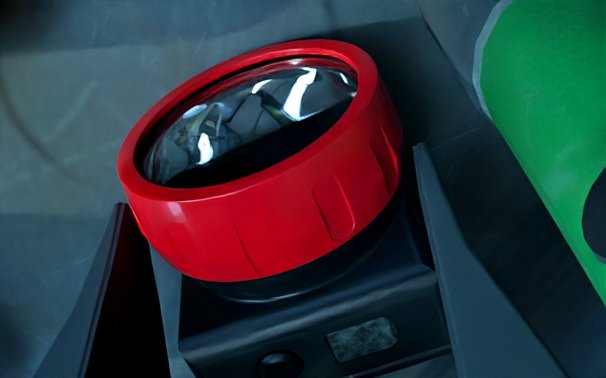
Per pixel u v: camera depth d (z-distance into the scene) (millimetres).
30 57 188
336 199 148
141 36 188
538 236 236
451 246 140
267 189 142
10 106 195
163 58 192
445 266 138
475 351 125
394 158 158
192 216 147
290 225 146
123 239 169
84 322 153
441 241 142
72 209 214
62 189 210
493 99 138
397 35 195
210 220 146
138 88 196
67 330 153
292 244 148
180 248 155
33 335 239
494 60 136
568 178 107
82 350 148
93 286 159
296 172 142
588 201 83
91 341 150
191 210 146
